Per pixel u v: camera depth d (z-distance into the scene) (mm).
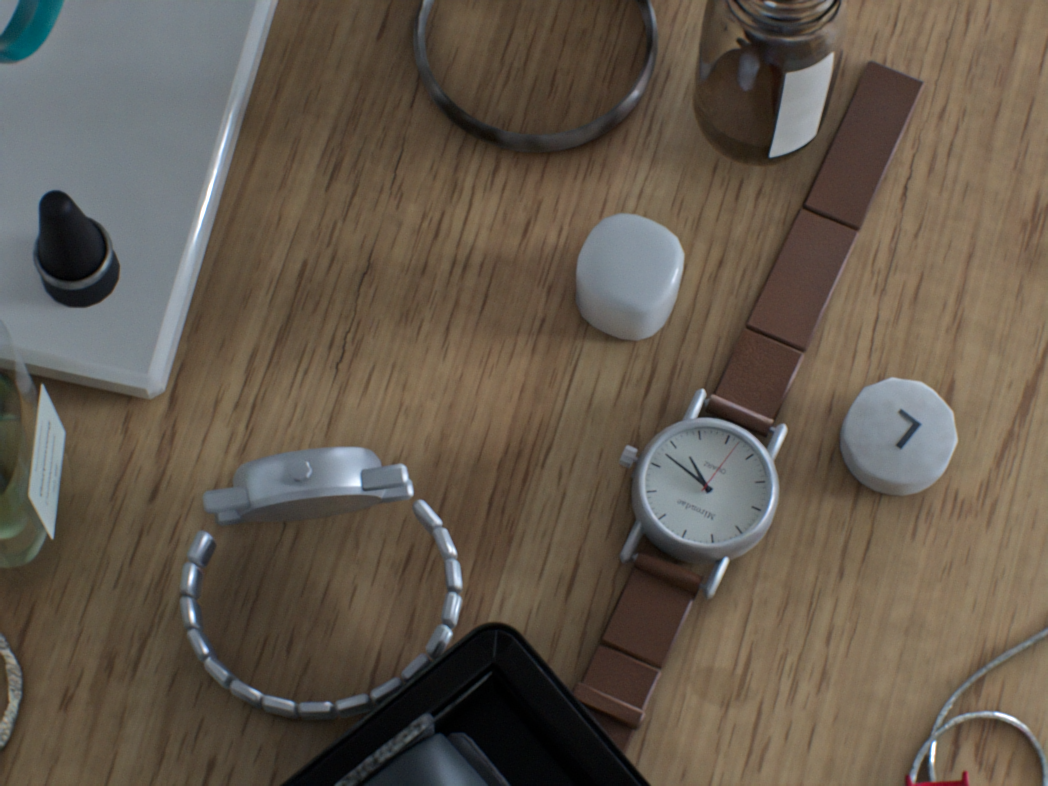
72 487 691
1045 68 738
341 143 727
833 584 685
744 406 696
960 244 719
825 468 696
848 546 689
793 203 722
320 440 697
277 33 738
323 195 721
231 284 712
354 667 675
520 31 740
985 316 712
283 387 702
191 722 670
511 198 722
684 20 742
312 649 677
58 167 708
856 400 692
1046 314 712
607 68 736
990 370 706
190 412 699
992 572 687
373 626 679
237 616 680
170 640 677
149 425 697
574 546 687
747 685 675
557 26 740
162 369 691
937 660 678
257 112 730
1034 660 679
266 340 706
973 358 707
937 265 717
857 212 719
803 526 690
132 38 721
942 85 736
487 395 702
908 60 738
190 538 687
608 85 734
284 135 727
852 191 721
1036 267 717
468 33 739
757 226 720
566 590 683
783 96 674
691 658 678
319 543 687
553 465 695
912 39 741
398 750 603
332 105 731
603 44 739
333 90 732
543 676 639
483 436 698
